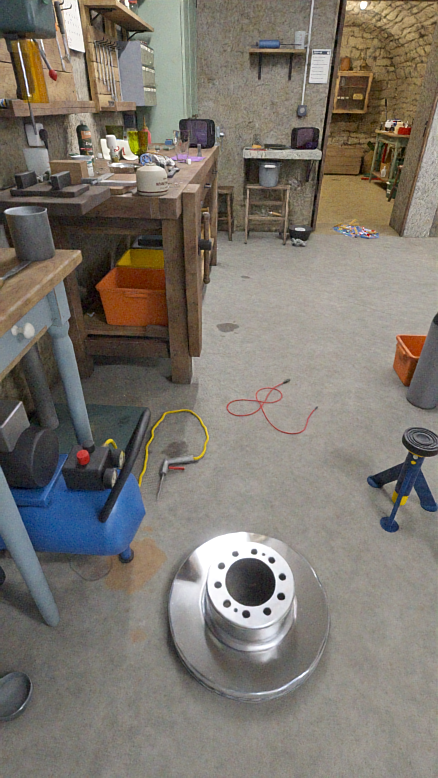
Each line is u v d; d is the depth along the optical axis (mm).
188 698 953
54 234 1631
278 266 3489
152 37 2865
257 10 3402
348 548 1281
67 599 1138
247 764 860
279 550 1222
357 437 1710
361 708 942
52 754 868
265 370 2128
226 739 893
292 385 2018
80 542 1027
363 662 1020
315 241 4140
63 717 921
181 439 1684
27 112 1374
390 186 6047
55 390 1955
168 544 1284
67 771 847
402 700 956
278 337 2430
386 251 3891
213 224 3287
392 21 6115
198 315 1770
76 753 870
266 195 4202
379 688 975
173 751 875
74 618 1097
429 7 5021
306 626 1045
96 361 2178
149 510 1390
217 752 875
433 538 1315
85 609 1116
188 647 1001
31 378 1495
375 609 1128
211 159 2590
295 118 3804
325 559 1249
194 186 1571
